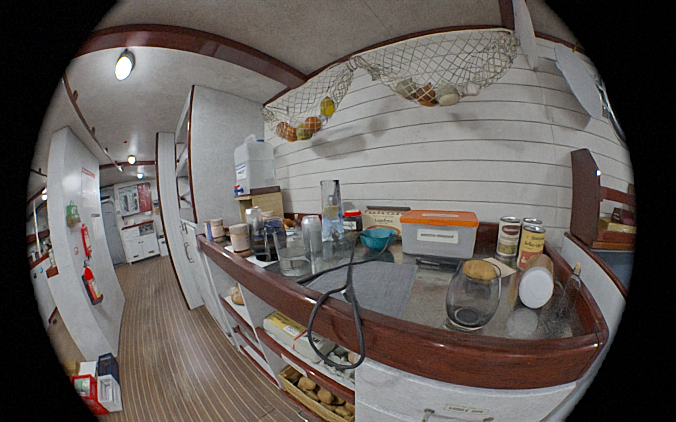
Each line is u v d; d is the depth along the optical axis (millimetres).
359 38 582
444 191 624
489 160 489
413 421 220
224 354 1061
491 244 508
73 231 446
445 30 396
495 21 213
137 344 825
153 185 3388
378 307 322
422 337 189
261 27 478
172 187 1432
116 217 2551
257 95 1061
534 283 184
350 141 833
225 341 1205
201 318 1459
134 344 804
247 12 369
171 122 1133
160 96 726
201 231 955
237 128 1072
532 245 276
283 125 740
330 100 626
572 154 221
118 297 1195
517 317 186
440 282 368
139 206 3011
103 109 432
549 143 300
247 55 606
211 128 931
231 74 779
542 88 237
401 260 516
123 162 1555
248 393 758
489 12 187
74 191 471
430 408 190
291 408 689
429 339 183
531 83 265
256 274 422
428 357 180
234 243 615
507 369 107
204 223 882
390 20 442
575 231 242
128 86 443
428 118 593
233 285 1070
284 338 574
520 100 332
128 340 806
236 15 368
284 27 503
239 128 1083
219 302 1012
